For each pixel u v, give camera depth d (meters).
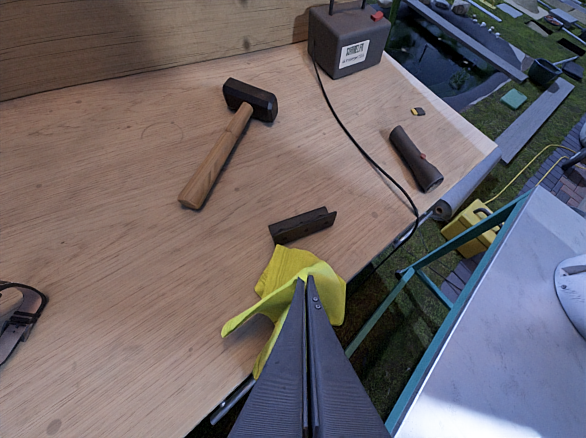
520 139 2.092
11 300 0.238
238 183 0.354
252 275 0.292
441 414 0.296
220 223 0.317
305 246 0.325
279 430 0.051
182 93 0.422
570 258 0.443
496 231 1.239
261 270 0.297
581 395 0.341
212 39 0.460
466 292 0.416
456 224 1.335
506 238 0.460
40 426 0.201
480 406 0.309
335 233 0.344
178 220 0.308
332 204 0.369
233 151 0.382
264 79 0.490
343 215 0.363
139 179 0.326
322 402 0.059
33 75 0.346
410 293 1.234
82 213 0.291
